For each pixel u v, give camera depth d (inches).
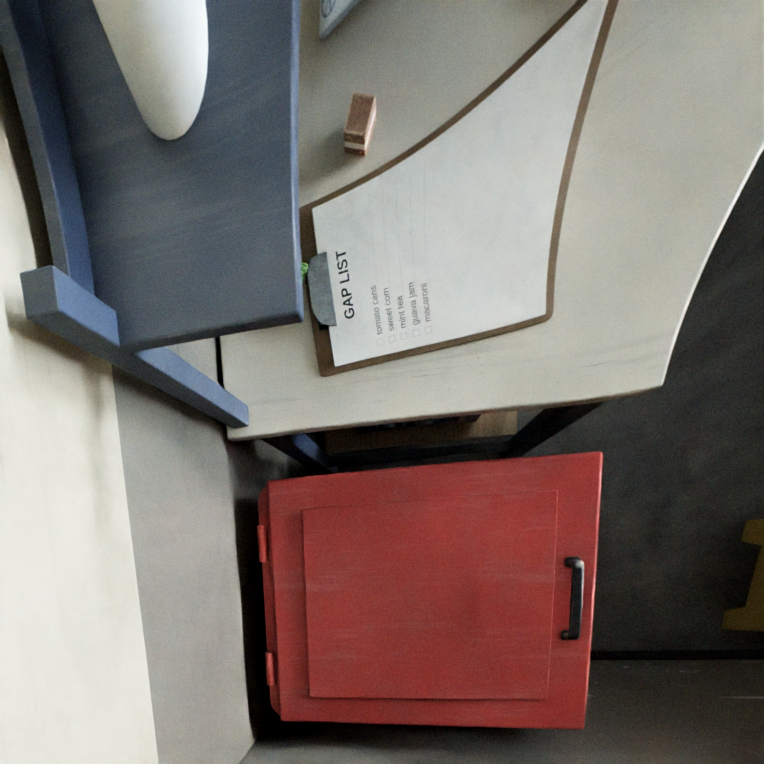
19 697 16.55
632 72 26.28
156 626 25.37
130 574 23.04
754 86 25.82
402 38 27.72
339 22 28.15
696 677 49.35
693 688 46.35
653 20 26.10
